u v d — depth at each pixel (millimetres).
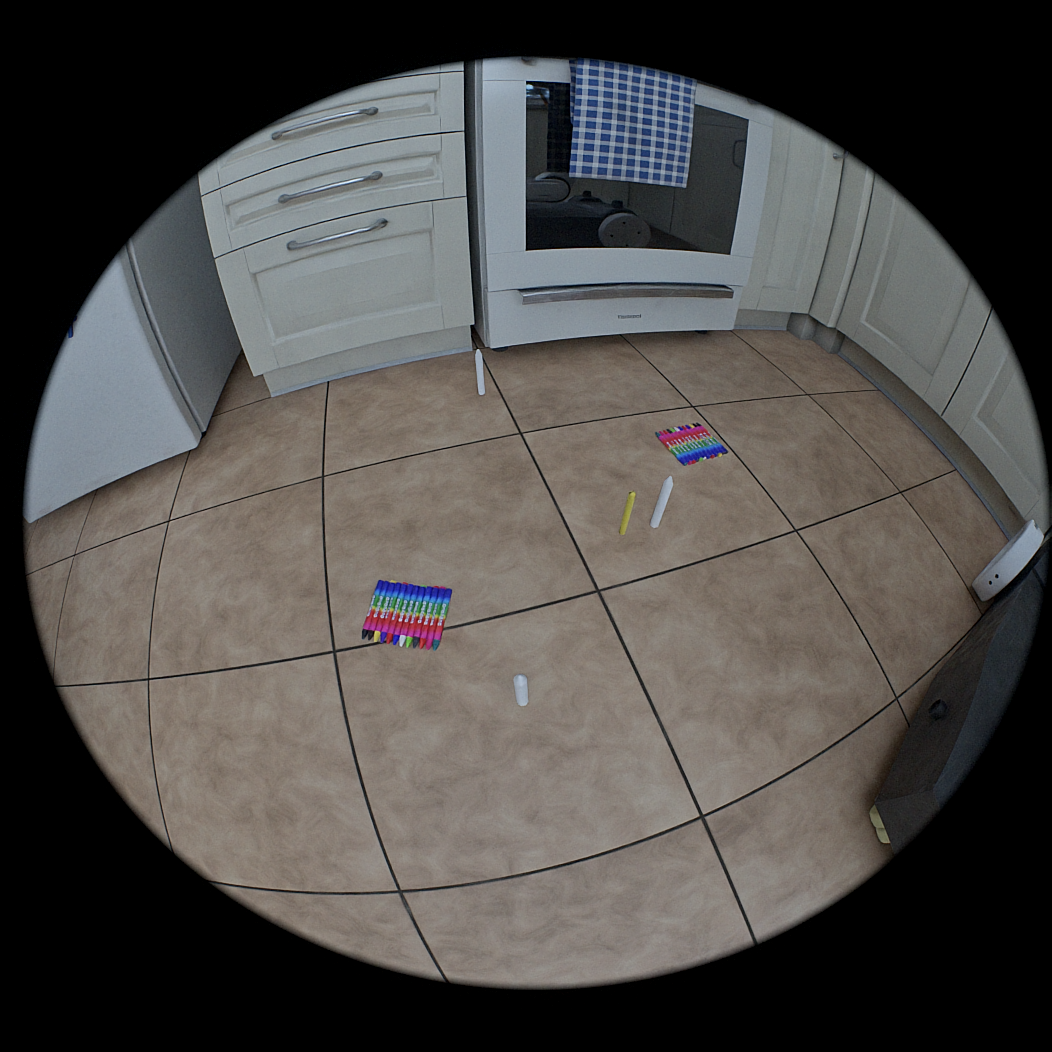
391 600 557
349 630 536
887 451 786
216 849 309
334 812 381
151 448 658
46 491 562
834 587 575
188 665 478
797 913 267
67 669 421
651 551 618
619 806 401
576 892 331
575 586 584
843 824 344
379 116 415
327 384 895
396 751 439
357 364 897
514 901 323
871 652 501
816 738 432
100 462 610
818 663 499
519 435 770
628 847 367
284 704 463
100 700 407
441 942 277
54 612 488
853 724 436
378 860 347
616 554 615
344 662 507
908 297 686
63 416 481
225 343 872
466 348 953
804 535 636
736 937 261
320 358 850
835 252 809
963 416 665
